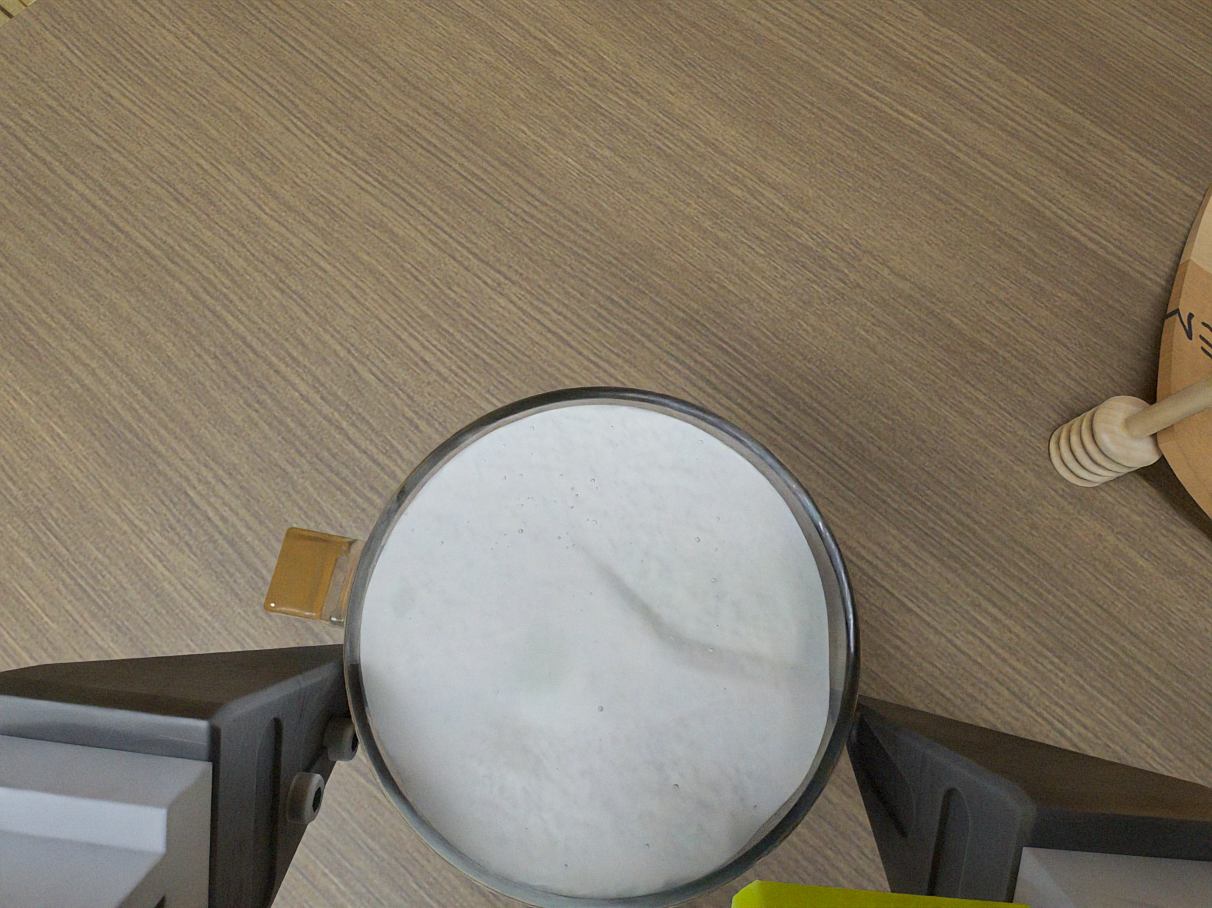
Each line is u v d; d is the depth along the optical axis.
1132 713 0.216
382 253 0.258
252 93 0.277
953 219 0.264
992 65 0.284
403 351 0.247
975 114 0.277
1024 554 0.229
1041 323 0.252
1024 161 0.271
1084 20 0.291
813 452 0.238
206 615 0.222
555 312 0.252
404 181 0.266
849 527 0.231
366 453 0.237
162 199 0.264
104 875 0.063
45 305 0.251
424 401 0.242
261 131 0.272
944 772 0.091
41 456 0.236
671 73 0.281
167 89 0.278
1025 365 0.248
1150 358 0.249
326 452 0.237
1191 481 0.209
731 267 0.257
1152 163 0.272
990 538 0.231
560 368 0.246
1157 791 0.079
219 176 0.267
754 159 0.270
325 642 0.220
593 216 0.263
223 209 0.263
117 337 0.248
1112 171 0.271
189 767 0.073
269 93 0.277
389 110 0.275
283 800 0.094
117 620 0.221
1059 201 0.266
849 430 0.241
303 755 0.102
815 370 0.246
